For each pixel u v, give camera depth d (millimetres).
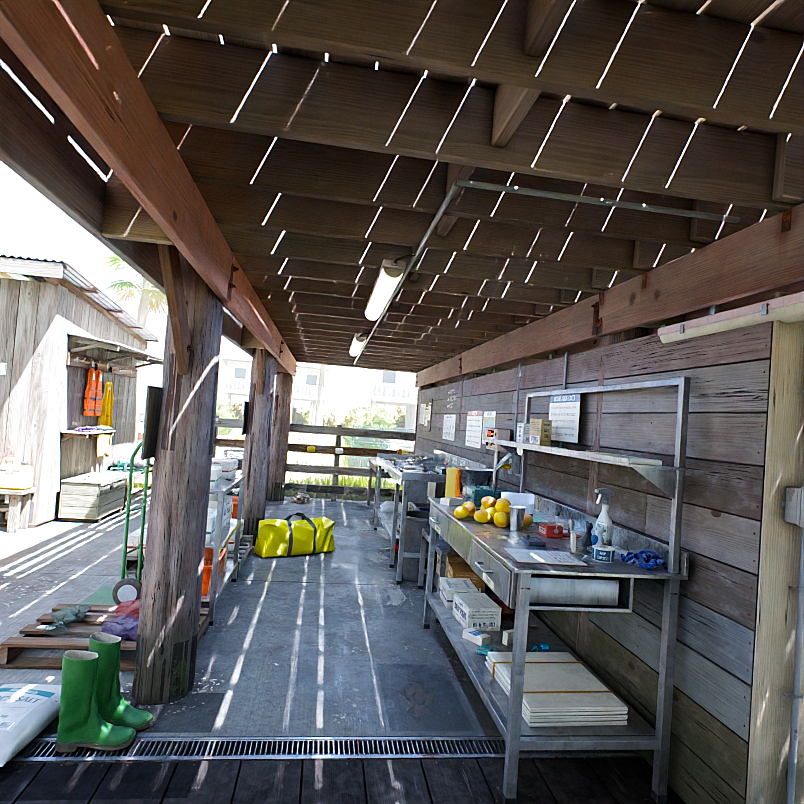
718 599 2026
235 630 3486
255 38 1193
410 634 3638
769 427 1857
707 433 2154
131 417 8262
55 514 6107
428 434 7880
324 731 2451
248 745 2343
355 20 1194
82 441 6641
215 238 2364
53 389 5837
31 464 5724
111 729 2243
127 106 1313
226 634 3414
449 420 6616
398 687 2906
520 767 2299
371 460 8306
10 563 4489
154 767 2124
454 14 1225
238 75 1556
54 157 1518
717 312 2197
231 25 1160
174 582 2592
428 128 1629
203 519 2724
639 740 2140
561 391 3347
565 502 3342
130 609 3281
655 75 1289
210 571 3606
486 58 1233
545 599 2170
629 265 2582
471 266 2897
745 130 1778
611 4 1277
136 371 8243
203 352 2651
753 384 1941
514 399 4395
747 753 1840
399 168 2027
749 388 1958
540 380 3889
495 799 2092
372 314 3602
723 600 2001
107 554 4958
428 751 2367
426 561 4841
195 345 2626
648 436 2543
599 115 1704
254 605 3955
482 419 5242
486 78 1263
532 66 1248
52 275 5496
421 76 1641
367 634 3583
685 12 1303
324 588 4461
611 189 2141
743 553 1925
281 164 1969
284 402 8621
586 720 2216
